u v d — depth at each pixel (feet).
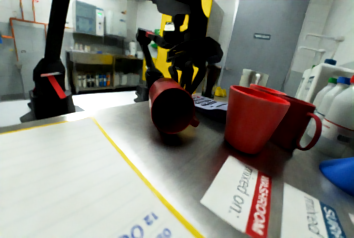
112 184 0.438
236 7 6.569
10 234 0.246
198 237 0.342
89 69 9.948
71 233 0.285
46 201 0.331
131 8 10.751
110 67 11.201
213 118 1.209
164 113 1.081
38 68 1.140
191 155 0.682
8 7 5.608
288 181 0.611
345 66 1.979
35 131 0.578
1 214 0.271
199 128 0.977
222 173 0.595
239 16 6.587
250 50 6.620
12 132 0.534
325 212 0.457
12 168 0.384
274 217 0.431
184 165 0.608
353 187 0.564
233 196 0.491
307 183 0.613
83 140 0.604
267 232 0.378
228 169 0.626
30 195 0.331
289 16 5.299
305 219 0.426
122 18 9.436
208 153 0.722
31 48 6.858
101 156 0.541
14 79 6.665
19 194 0.323
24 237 0.249
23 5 5.977
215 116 1.194
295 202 0.494
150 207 0.395
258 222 0.406
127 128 0.800
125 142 0.678
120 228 0.325
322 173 0.706
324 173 0.692
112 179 0.455
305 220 0.422
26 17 6.229
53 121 0.706
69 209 0.333
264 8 5.826
